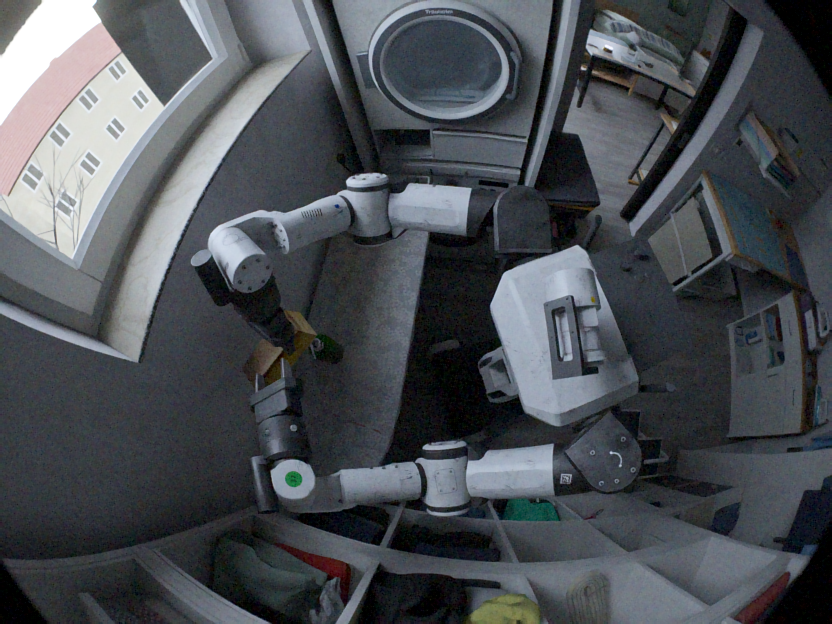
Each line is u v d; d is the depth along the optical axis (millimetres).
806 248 593
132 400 358
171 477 427
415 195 494
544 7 408
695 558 326
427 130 1064
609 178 2037
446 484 422
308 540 543
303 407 883
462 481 428
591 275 294
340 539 576
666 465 1288
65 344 225
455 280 1915
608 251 384
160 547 277
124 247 479
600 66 2677
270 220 432
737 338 1323
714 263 992
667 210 1438
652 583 290
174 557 295
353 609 317
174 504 417
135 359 377
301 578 393
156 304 411
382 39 580
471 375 1549
